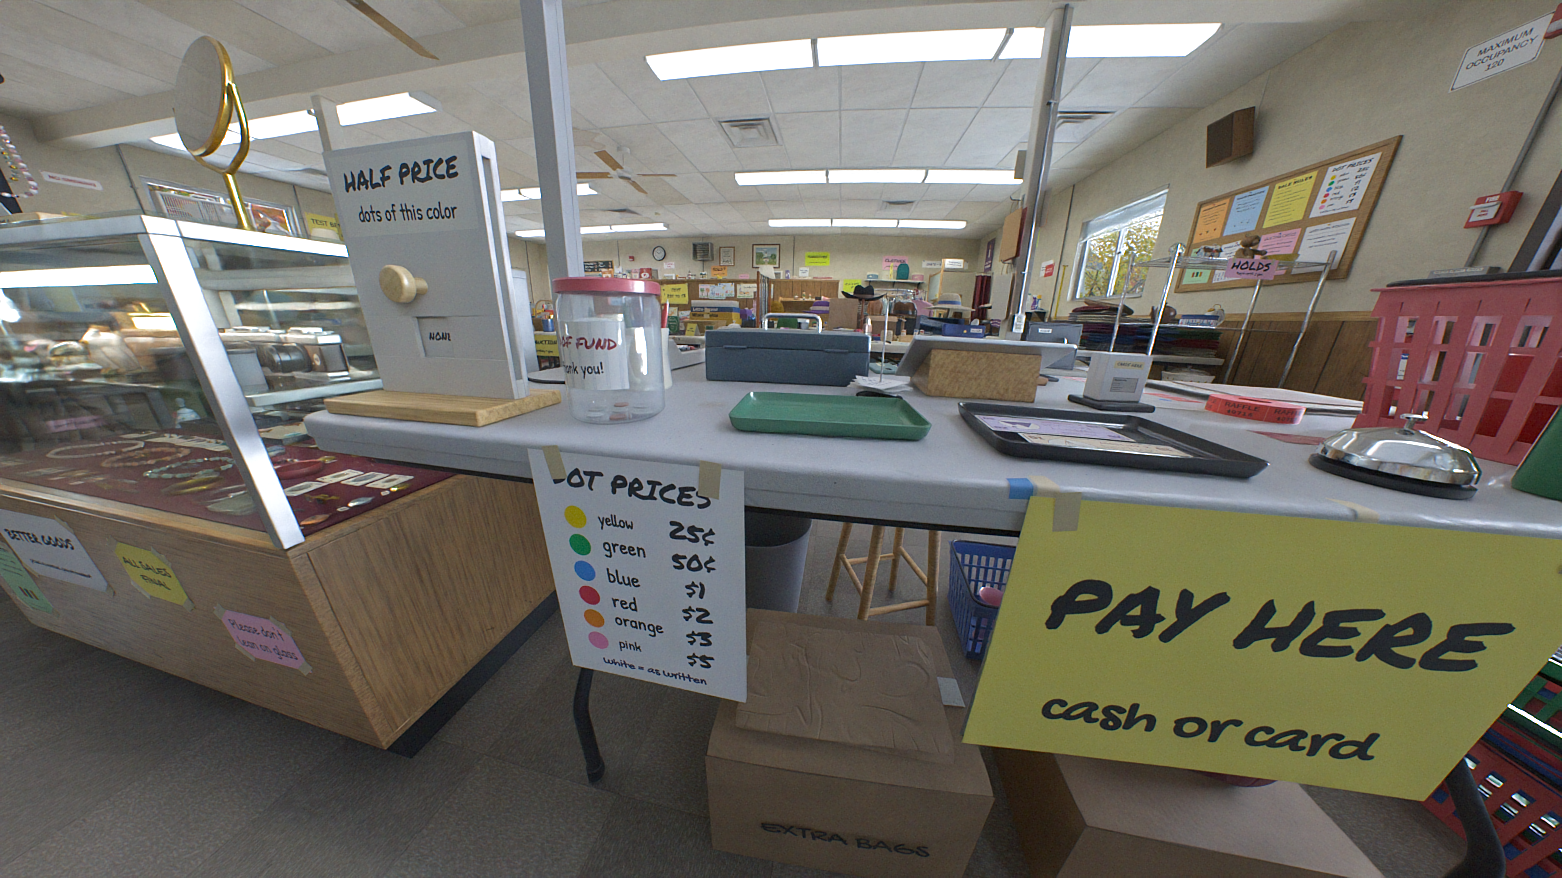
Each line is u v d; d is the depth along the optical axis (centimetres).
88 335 48.9
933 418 43.4
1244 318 221.5
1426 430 37.4
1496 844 37.4
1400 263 152.7
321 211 479.7
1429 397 142.5
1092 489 25.1
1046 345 50.4
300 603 47.5
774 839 50.3
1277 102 203.8
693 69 234.6
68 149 301.2
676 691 78.7
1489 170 128.4
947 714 51.7
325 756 61.4
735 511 29.8
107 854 47.2
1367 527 22.0
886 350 194.2
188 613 55.8
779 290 558.2
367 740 56.7
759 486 29.0
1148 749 29.8
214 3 179.9
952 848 45.8
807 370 62.0
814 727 49.4
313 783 57.4
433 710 66.0
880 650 62.3
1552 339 29.5
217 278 384.5
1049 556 26.4
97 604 62.7
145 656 65.6
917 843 46.3
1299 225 191.9
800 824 48.2
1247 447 35.4
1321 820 40.7
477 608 73.1
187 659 61.7
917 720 50.4
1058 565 26.5
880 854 48.3
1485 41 129.0
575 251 83.9
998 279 212.4
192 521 49.9
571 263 83.0
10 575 67.4
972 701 31.8
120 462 67.9
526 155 382.4
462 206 34.2
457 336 38.7
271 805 54.1
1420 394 41.8
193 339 36.2
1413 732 25.3
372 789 57.4
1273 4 148.7
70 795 52.9
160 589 55.1
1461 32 134.9
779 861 52.0
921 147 351.2
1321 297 182.0
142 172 340.0
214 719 65.5
